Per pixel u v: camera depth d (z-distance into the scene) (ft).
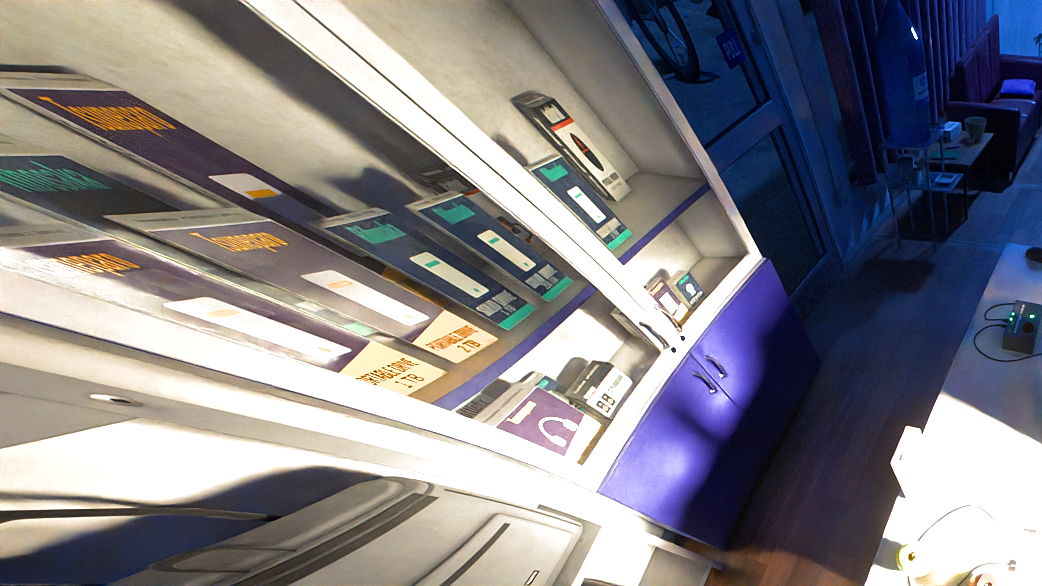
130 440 2.094
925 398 6.170
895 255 7.734
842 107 5.282
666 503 3.818
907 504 2.634
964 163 6.901
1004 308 3.345
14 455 2.013
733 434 4.641
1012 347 3.093
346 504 2.041
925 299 7.100
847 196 6.619
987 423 2.867
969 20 8.074
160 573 1.889
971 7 8.185
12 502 2.033
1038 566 2.473
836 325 6.883
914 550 2.275
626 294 2.733
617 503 3.441
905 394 6.206
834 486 5.610
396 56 1.884
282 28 1.746
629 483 3.257
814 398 6.221
